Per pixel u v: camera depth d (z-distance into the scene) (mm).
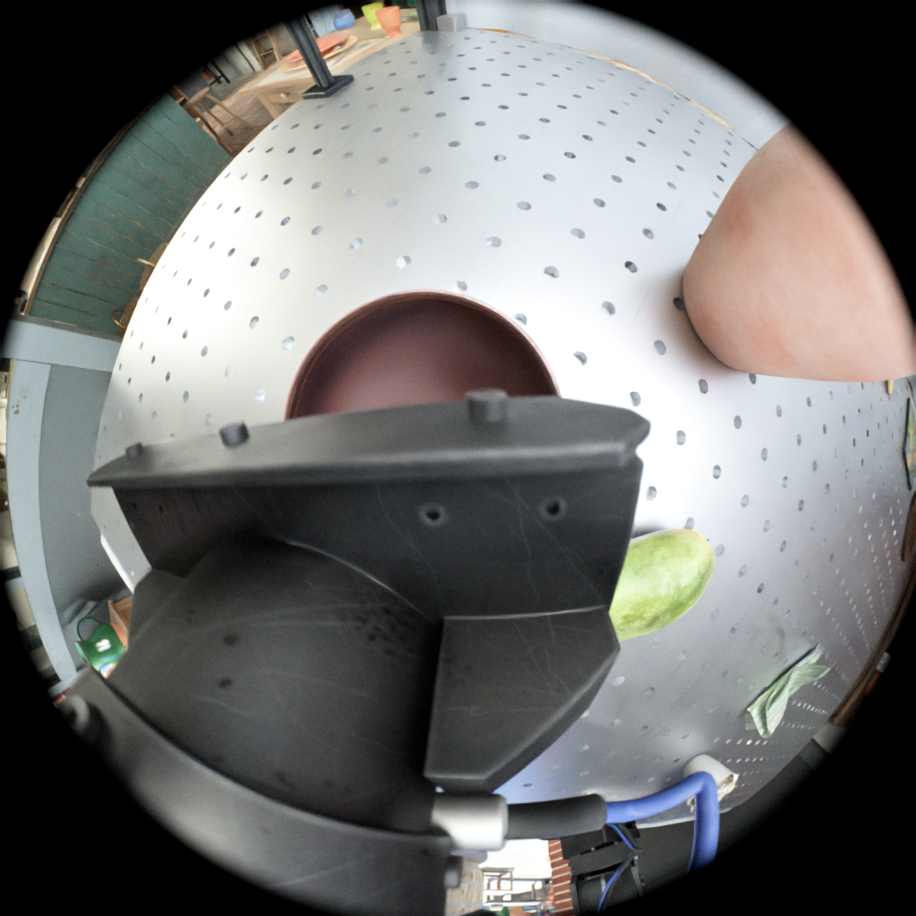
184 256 220
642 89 163
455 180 198
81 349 248
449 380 201
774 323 101
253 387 221
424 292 151
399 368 200
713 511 201
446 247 203
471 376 198
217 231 215
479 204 199
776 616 199
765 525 202
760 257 84
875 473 170
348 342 175
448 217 201
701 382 202
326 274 211
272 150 205
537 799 234
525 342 153
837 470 182
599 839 158
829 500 186
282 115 199
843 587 185
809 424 185
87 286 696
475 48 174
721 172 169
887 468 164
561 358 204
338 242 208
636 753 221
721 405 195
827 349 73
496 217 199
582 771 227
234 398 223
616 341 200
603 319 199
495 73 178
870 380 59
